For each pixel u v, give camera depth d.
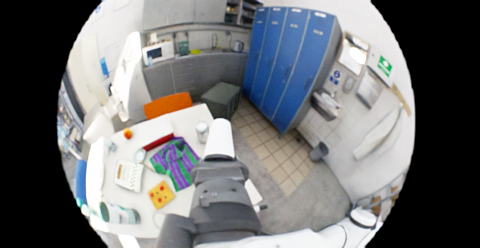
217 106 1.318
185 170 0.393
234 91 1.530
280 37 0.919
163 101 0.665
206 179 0.145
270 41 1.067
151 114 0.649
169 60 1.075
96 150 0.243
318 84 0.923
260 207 0.116
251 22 1.573
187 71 1.344
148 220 0.180
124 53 0.571
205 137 0.472
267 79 1.387
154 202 0.243
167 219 0.051
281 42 0.945
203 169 0.175
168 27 1.011
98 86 0.554
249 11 1.351
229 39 1.753
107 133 0.477
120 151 0.348
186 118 0.620
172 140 0.475
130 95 0.977
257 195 0.363
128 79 0.827
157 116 0.693
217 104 1.295
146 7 0.395
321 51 0.607
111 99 0.879
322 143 1.227
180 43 1.075
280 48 0.998
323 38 0.517
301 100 1.026
